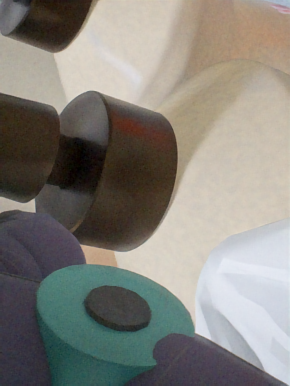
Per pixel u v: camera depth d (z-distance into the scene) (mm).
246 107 149
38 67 931
